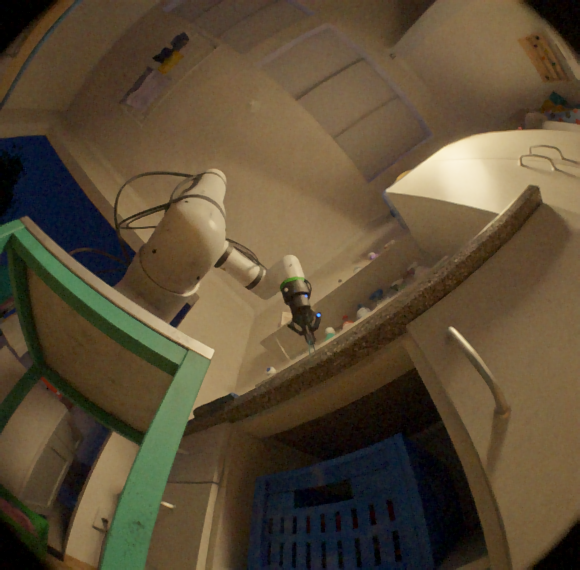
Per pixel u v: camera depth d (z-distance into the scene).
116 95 1.500
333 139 1.996
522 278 0.206
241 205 2.227
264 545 0.197
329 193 2.155
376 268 1.265
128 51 1.182
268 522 0.239
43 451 0.391
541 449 0.071
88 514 0.330
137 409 0.269
